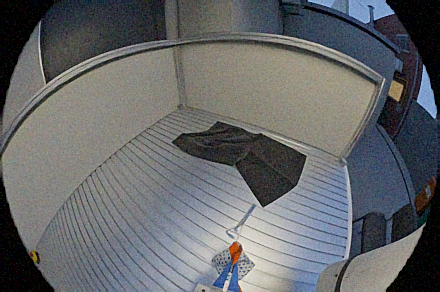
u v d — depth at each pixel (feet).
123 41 1.871
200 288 0.388
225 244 1.138
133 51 1.591
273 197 1.526
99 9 0.815
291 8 4.120
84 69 0.996
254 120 2.700
